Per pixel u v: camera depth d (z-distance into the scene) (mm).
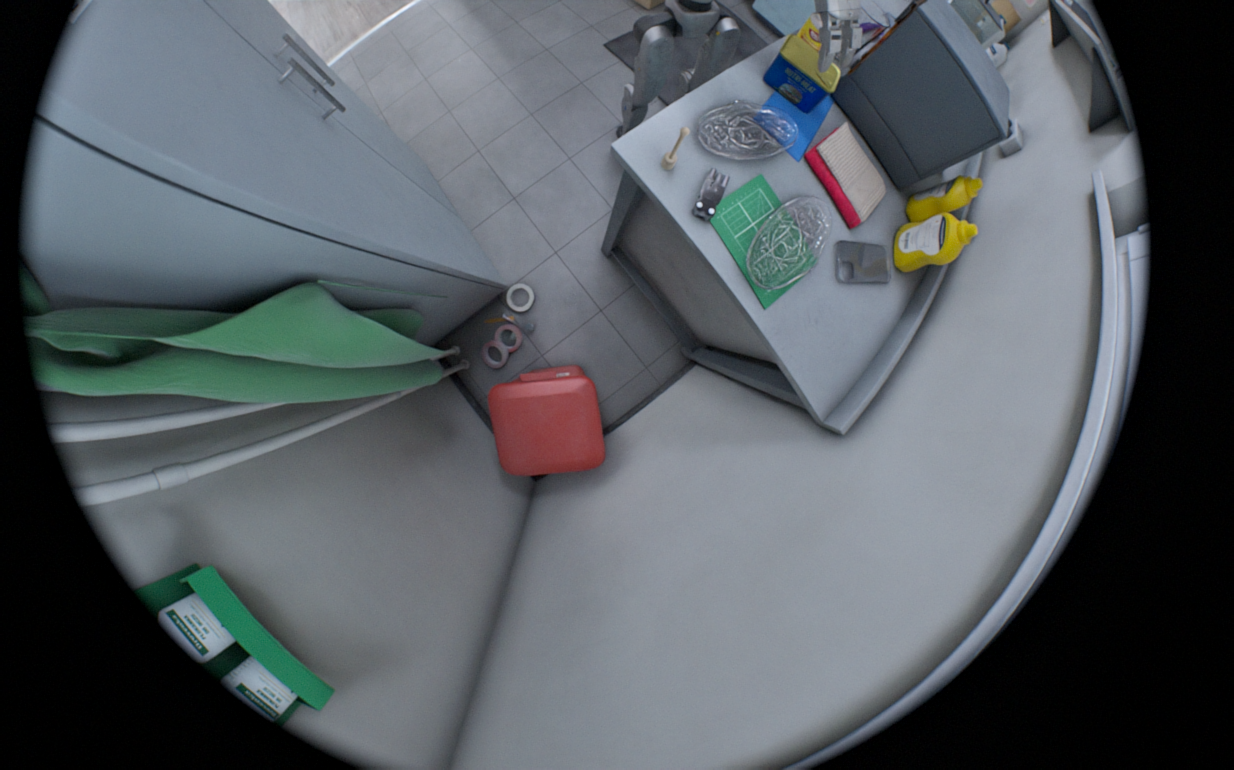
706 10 707
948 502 146
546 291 1348
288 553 225
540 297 1343
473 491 792
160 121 97
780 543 304
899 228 486
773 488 420
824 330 461
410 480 621
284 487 317
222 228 188
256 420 355
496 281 1119
